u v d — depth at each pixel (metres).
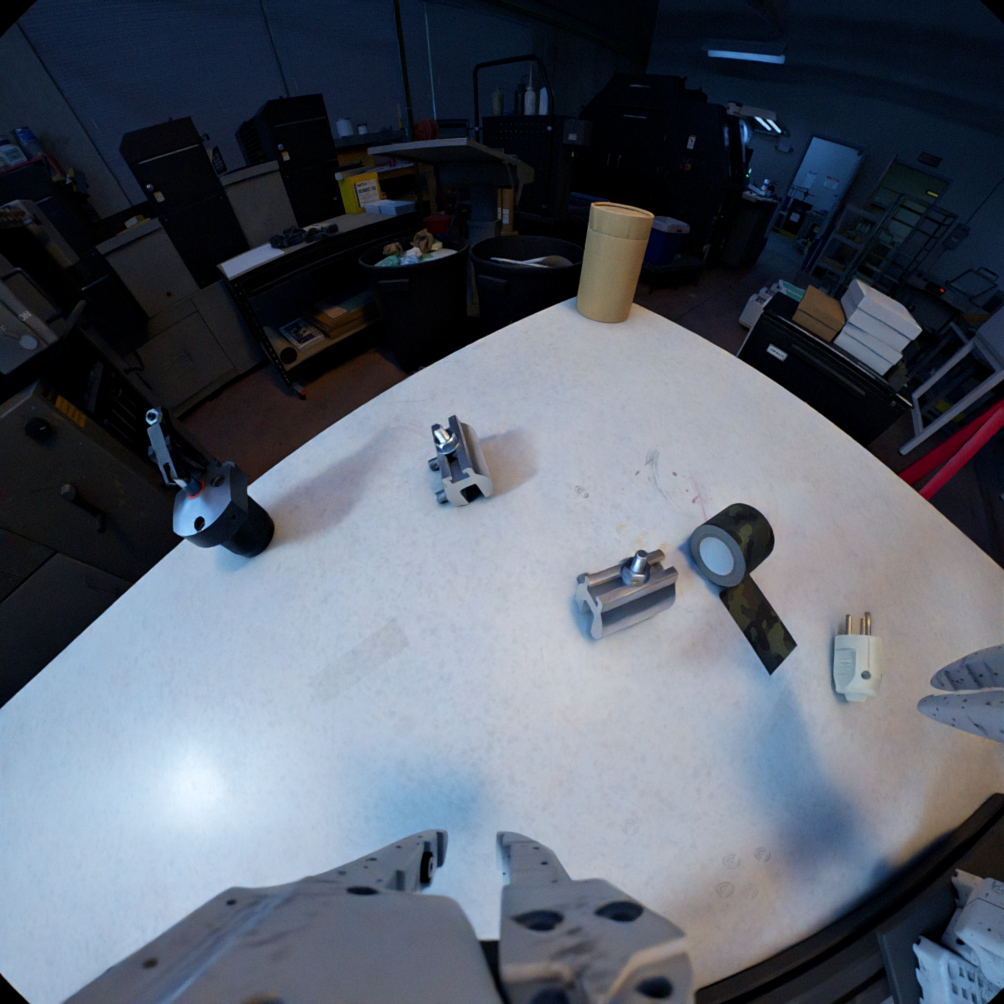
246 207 1.202
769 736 0.168
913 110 1.830
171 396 1.512
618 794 0.158
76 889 0.086
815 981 0.069
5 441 0.332
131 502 0.629
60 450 0.430
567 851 0.140
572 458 0.292
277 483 0.276
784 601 0.220
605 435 0.308
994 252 2.061
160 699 0.168
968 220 2.097
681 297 2.573
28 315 0.290
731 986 0.083
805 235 6.049
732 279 3.094
